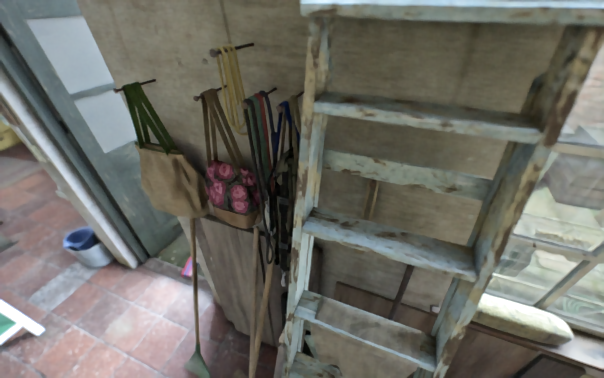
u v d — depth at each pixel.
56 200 3.121
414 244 0.579
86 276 2.299
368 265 1.080
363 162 0.641
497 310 0.969
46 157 1.612
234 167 0.852
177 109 0.948
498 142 0.621
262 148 0.723
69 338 1.892
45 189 3.293
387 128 0.700
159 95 0.939
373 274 1.104
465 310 0.550
